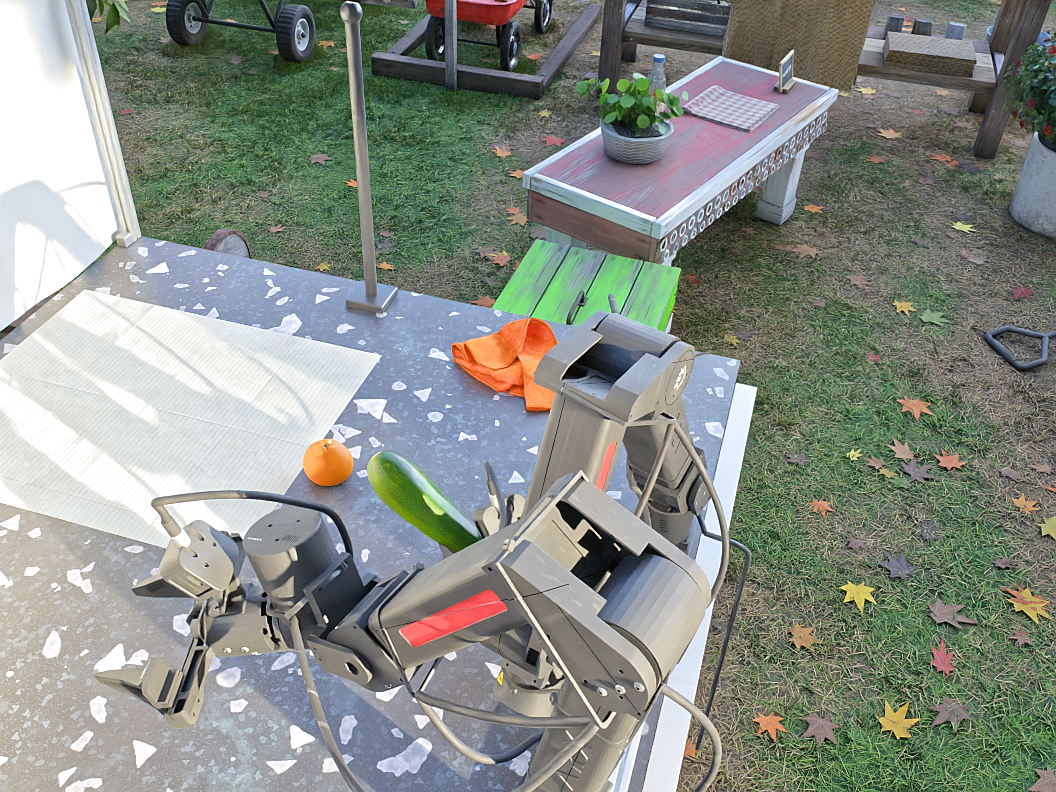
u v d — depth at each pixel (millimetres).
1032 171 3554
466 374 1387
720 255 3406
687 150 2991
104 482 1197
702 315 3117
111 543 1125
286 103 4205
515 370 1362
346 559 764
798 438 2688
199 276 1549
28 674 990
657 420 797
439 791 912
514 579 551
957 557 2385
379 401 1335
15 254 1415
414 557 1127
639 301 2509
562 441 780
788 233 3547
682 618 566
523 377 1355
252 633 783
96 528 1141
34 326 1432
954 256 3473
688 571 585
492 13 4310
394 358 1408
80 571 1092
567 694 616
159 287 1521
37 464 1216
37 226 1436
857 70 3933
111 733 944
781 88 3339
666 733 971
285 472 1223
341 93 4318
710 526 1186
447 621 648
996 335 3094
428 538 1150
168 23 4527
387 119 4128
